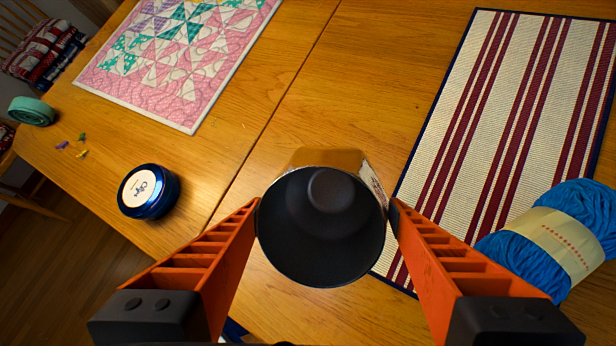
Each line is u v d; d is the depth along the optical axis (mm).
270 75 574
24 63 1232
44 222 1681
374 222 177
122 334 78
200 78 624
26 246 1645
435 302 97
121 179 576
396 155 433
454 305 83
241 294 416
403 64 494
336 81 521
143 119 630
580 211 270
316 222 220
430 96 456
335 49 552
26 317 1446
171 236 489
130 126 633
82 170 620
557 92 399
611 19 422
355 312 365
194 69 641
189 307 81
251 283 418
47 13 1563
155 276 97
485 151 395
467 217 368
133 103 655
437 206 384
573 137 370
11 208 1726
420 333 337
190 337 79
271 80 567
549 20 445
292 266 163
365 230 190
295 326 379
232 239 117
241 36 641
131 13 821
